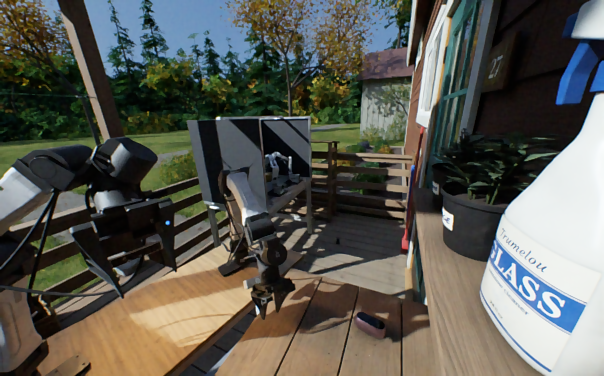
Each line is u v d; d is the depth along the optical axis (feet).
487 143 0.843
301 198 11.806
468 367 0.562
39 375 1.609
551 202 0.516
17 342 1.394
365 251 7.686
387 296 2.356
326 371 1.685
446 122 4.184
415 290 5.341
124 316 2.283
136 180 1.217
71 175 1.076
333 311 2.197
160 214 1.139
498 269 0.653
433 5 8.788
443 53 4.797
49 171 1.053
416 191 1.819
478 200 0.974
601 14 0.458
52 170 1.054
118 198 1.127
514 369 0.555
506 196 1.029
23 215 1.191
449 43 4.502
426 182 5.531
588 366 0.474
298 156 8.088
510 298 0.598
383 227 9.262
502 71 1.691
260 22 34.108
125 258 1.250
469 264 0.938
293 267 3.028
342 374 1.662
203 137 5.427
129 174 1.167
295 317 2.144
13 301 1.330
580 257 0.445
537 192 0.561
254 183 5.254
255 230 1.950
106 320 2.244
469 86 2.427
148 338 2.045
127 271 4.715
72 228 0.886
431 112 5.246
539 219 0.531
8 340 1.349
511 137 0.770
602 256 0.422
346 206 10.407
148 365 1.820
